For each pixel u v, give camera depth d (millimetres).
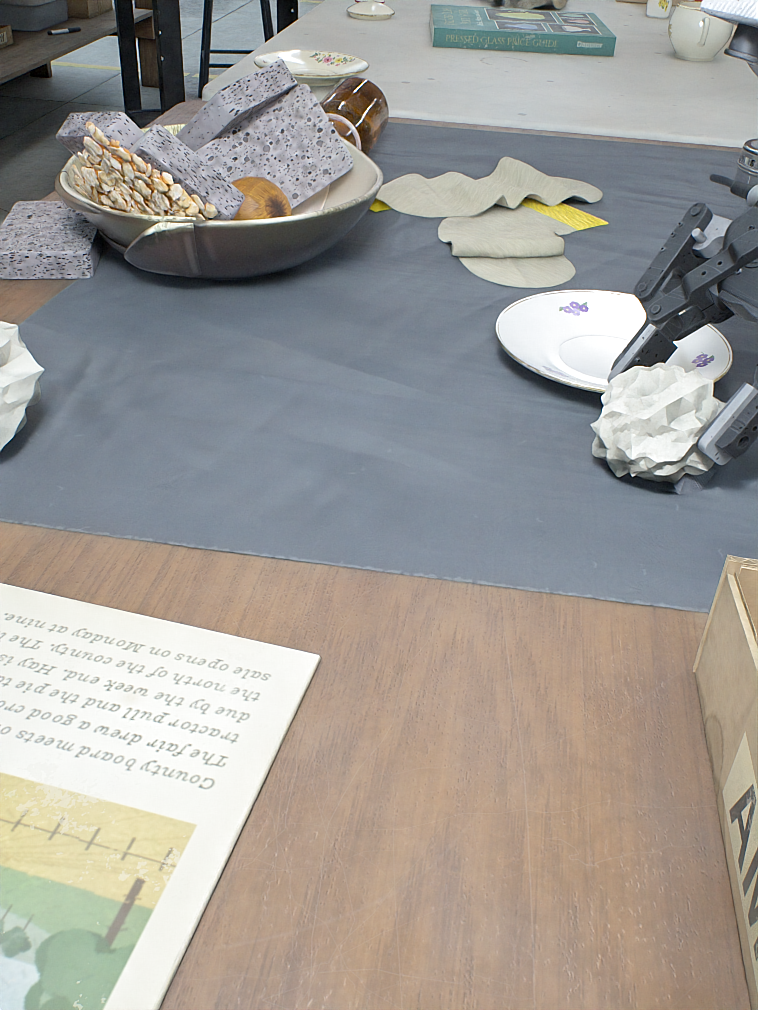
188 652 394
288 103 729
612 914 311
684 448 479
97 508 475
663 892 318
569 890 318
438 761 358
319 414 558
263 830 331
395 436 542
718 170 997
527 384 599
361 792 346
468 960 297
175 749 354
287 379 591
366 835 331
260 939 299
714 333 624
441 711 378
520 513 487
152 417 547
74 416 544
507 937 303
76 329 633
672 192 929
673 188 940
